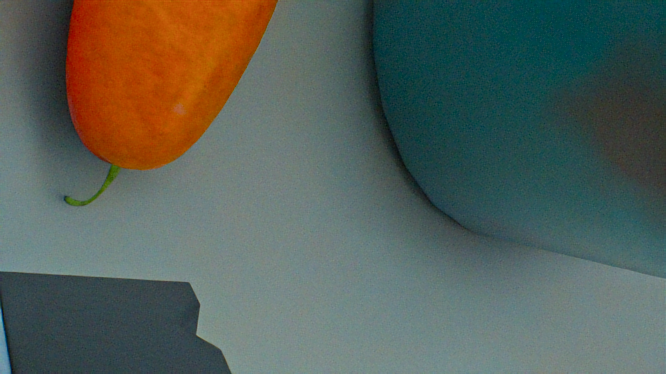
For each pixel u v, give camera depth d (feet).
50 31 0.535
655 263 0.611
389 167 0.684
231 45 0.507
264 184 0.626
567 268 0.806
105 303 0.202
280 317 0.646
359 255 0.678
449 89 0.622
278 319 0.645
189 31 0.495
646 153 0.550
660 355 0.895
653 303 0.880
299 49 0.629
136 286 0.211
